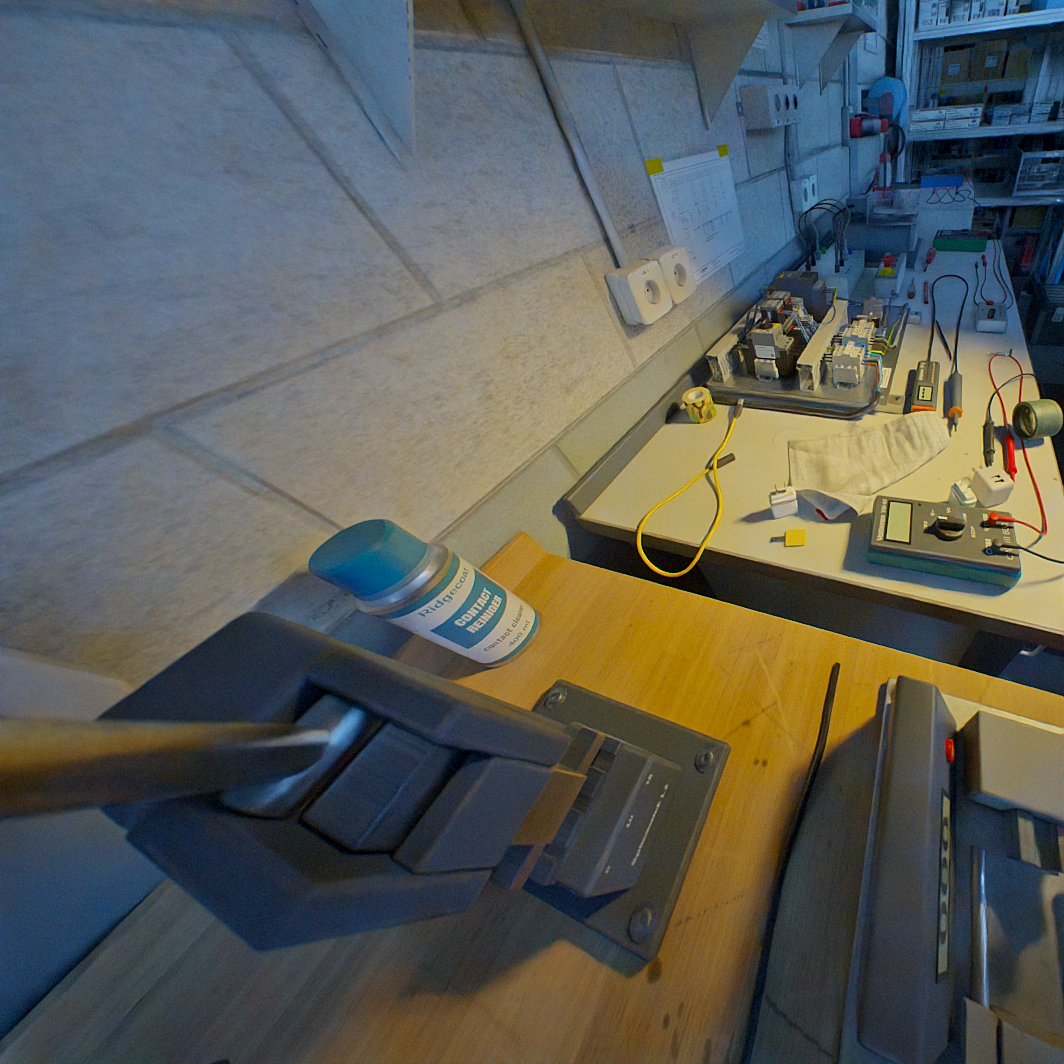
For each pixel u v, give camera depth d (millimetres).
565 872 226
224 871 110
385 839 134
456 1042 235
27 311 208
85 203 218
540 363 490
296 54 280
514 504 481
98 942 250
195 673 153
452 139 373
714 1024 233
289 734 123
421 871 133
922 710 264
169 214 242
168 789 93
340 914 113
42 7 202
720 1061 224
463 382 410
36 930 230
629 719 342
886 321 873
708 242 800
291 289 292
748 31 638
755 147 939
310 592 324
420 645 380
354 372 331
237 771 108
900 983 183
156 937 257
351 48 292
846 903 265
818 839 289
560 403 525
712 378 770
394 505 369
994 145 4438
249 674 152
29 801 70
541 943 261
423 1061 231
